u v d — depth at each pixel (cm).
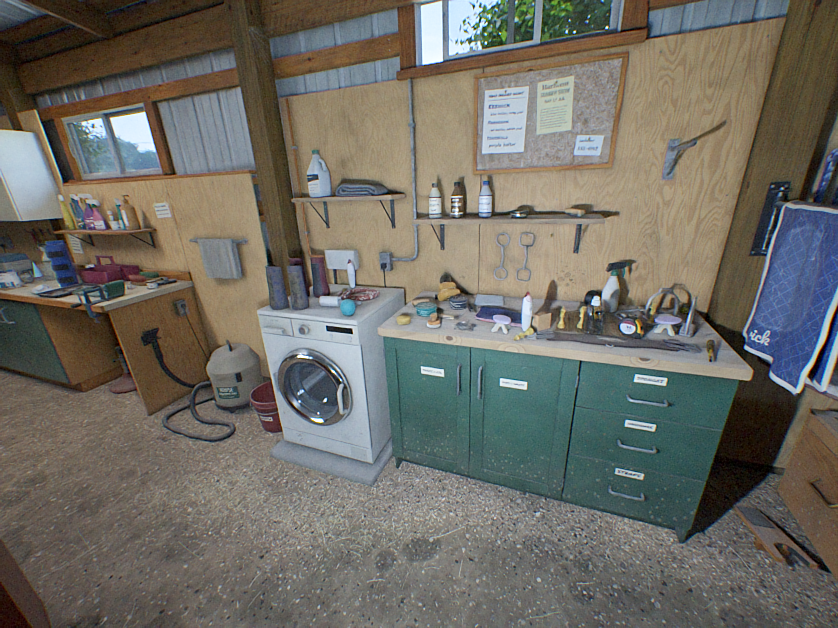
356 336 165.9
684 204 156.4
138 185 258.6
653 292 172.7
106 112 264.2
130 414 258.0
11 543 164.6
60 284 264.5
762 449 179.4
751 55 133.5
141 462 211.0
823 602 128.6
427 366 164.2
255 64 193.6
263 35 196.4
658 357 126.1
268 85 202.9
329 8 179.5
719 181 149.5
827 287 93.9
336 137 203.8
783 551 144.0
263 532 164.4
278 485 190.2
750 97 137.5
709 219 155.1
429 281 214.1
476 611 130.6
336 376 174.3
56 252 257.0
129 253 289.6
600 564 144.4
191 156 254.5
